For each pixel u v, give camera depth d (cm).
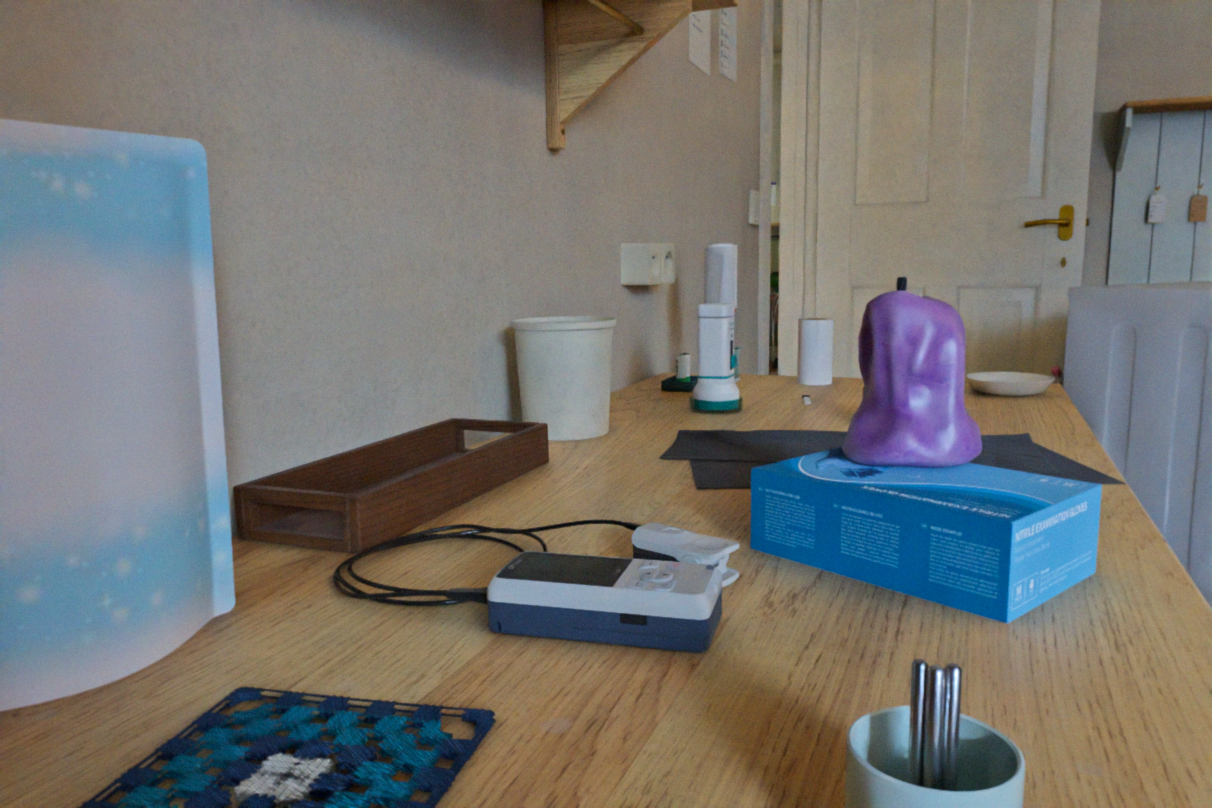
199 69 64.2
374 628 49.3
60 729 39.0
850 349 316.3
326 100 76.8
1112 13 295.5
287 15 72.0
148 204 45.9
